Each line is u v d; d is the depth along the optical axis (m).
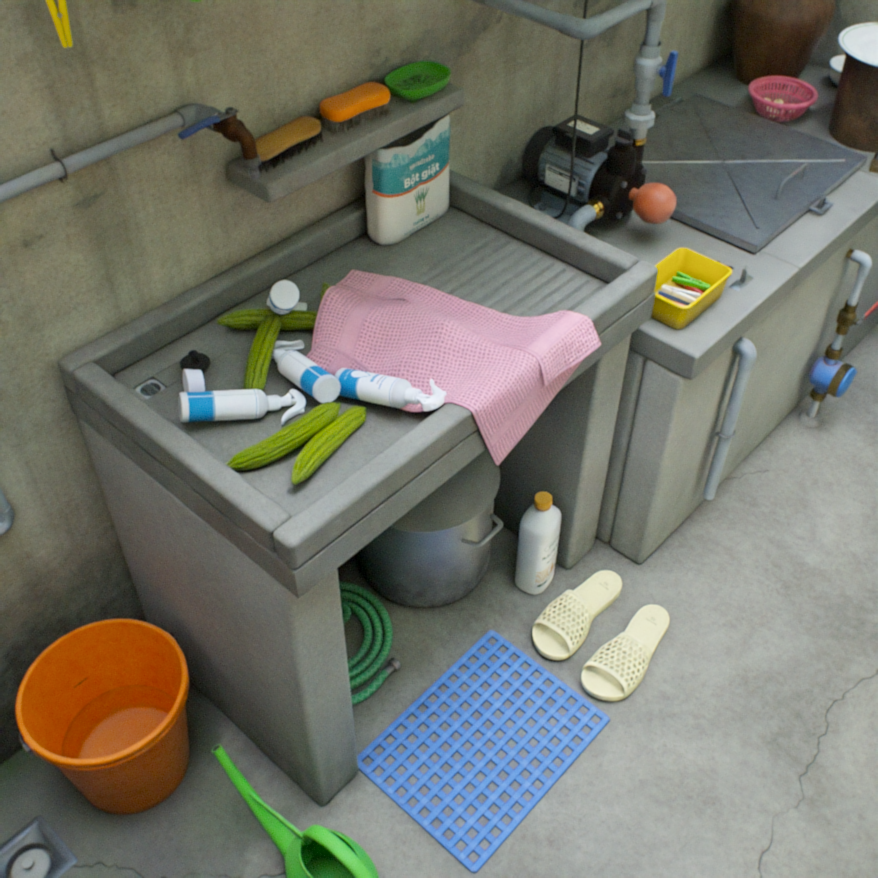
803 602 2.223
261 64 1.584
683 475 2.190
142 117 1.467
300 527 1.318
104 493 1.758
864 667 2.105
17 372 1.519
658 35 1.885
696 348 1.853
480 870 1.793
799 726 2.005
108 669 1.900
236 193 1.675
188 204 1.609
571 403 1.955
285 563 1.341
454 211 1.981
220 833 1.837
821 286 2.287
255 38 1.551
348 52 1.711
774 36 2.480
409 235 1.908
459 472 2.092
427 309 1.722
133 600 1.989
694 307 1.872
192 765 1.931
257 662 1.660
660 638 2.125
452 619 2.179
